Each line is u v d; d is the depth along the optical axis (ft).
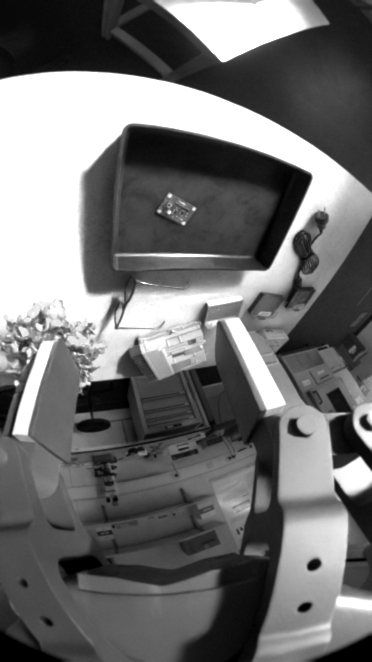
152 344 2.013
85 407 8.194
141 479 6.647
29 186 0.824
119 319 1.536
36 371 0.185
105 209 1.084
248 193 1.257
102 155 0.862
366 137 3.096
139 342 2.010
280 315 2.535
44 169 0.798
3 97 0.421
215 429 6.703
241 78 2.083
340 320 10.493
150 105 0.736
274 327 2.710
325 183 1.323
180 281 1.660
